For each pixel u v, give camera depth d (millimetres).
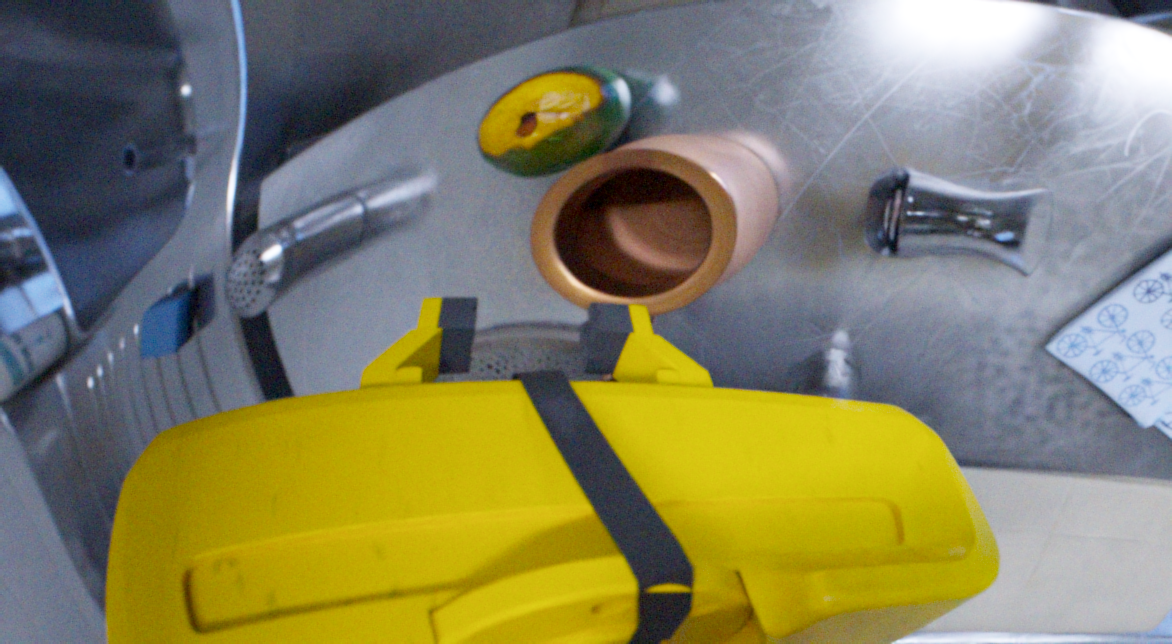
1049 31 161
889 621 129
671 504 105
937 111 208
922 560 128
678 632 107
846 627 120
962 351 350
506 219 213
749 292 295
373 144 112
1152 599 601
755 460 120
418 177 159
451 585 76
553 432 88
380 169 136
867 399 375
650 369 130
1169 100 200
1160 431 420
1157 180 249
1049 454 433
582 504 93
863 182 244
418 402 77
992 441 418
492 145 132
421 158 147
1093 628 644
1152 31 156
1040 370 367
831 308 313
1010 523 488
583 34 111
